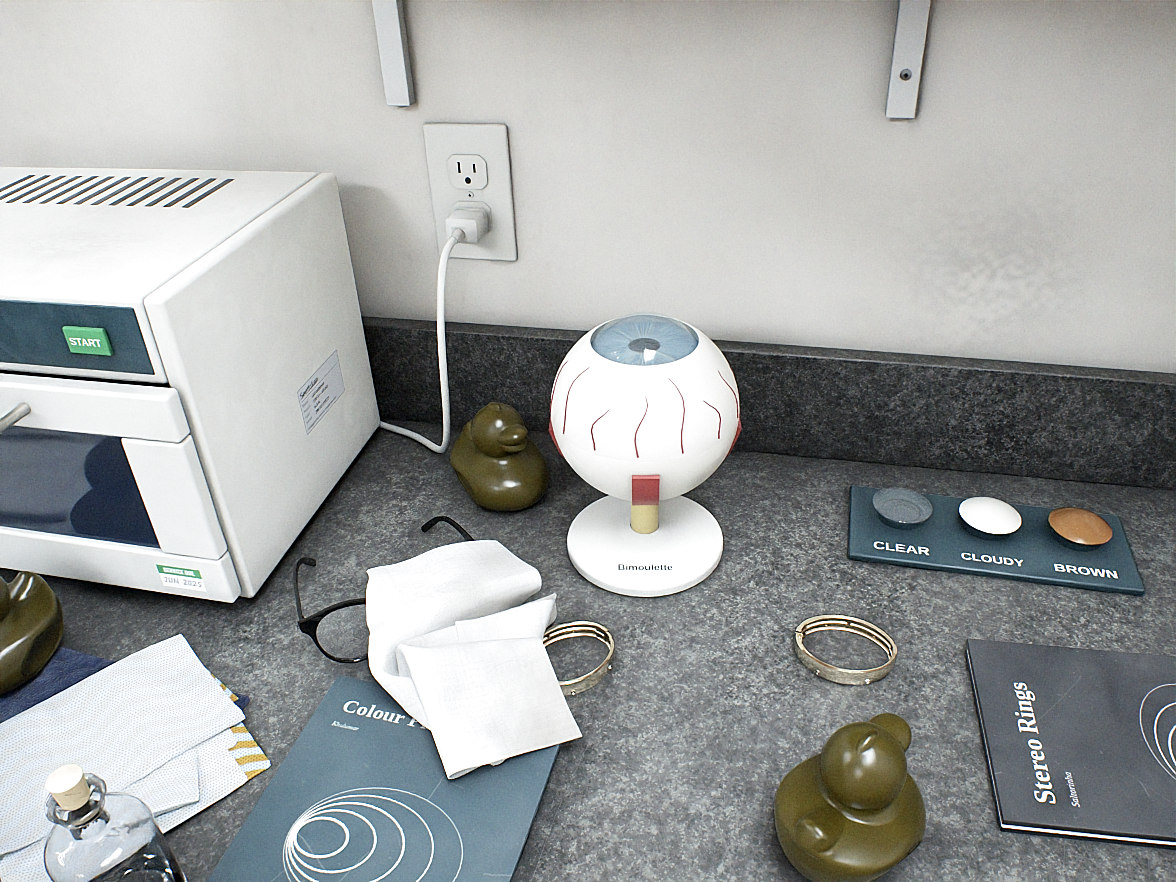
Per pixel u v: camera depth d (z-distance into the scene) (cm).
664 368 59.2
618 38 67.3
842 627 63.7
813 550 70.8
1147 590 65.6
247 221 64.3
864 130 67.1
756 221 72.6
